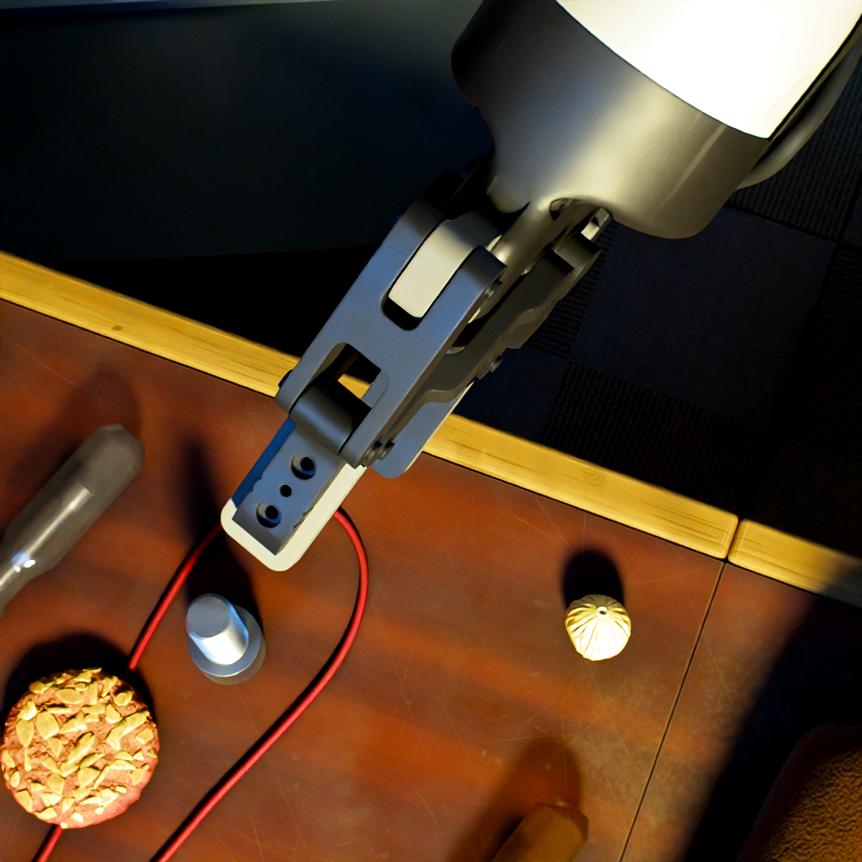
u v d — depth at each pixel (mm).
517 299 468
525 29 443
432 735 811
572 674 816
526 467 842
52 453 853
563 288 500
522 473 842
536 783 803
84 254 1119
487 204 452
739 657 816
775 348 1402
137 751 797
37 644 828
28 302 874
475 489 841
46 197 1131
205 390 859
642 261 1425
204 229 1121
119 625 830
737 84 435
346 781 807
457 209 449
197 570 835
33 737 798
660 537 834
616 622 798
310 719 815
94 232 1123
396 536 837
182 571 832
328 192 1125
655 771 803
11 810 808
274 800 805
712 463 1378
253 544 485
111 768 793
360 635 824
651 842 795
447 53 1148
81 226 1124
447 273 424
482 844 797
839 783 732
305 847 799
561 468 842
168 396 859
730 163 451
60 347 868
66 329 870
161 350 865
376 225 1118
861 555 1355
